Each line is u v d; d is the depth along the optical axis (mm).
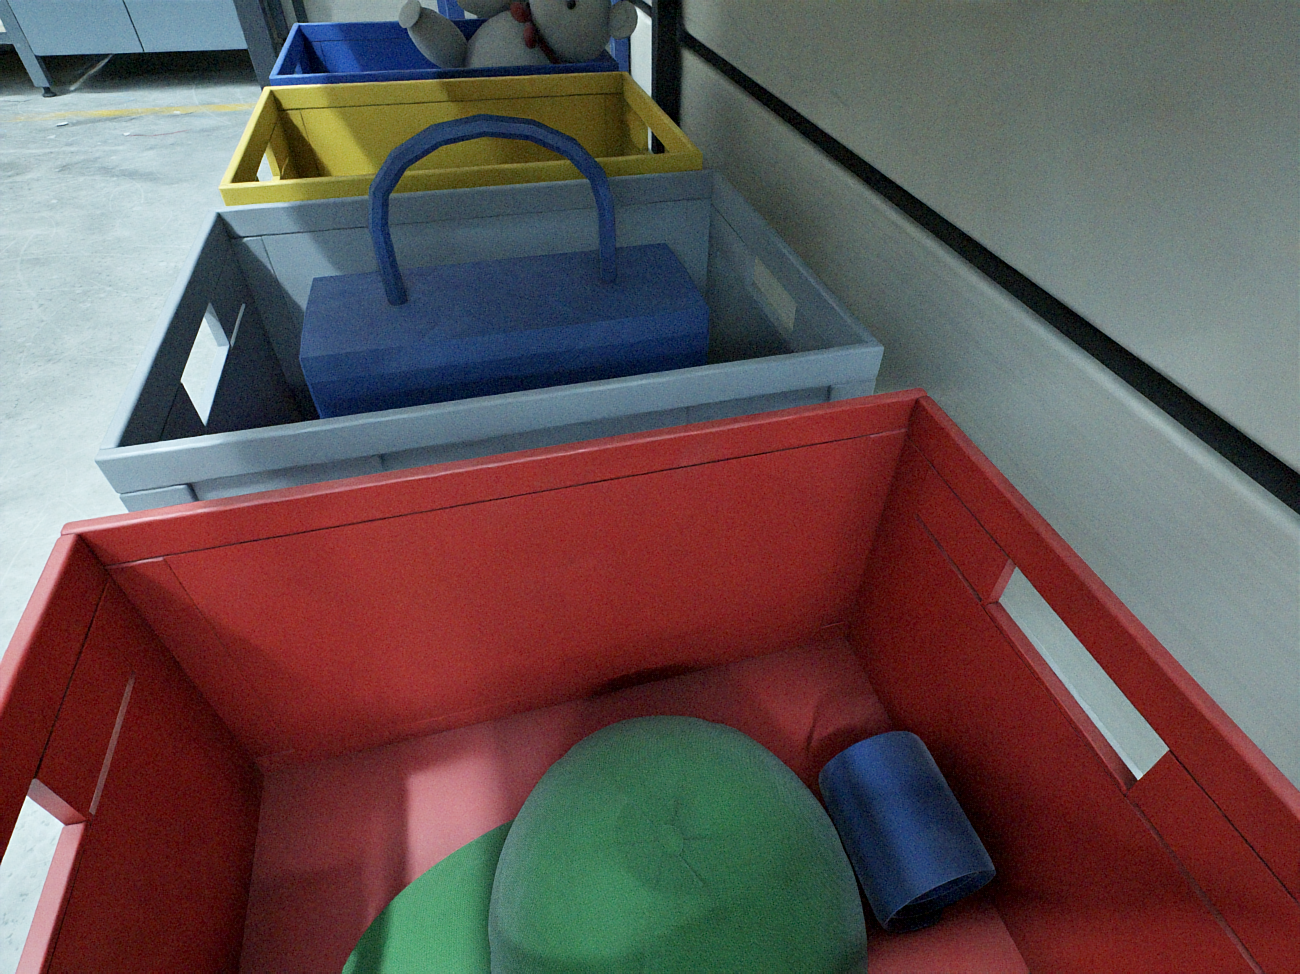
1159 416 462
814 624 495
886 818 362
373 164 843
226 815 374
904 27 634
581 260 522
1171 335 439
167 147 1948
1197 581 450
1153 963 285
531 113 854
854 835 372
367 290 479
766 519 407
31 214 1608
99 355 1201
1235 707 440
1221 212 398
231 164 599
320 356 424
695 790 331
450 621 389
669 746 346
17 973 229
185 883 324
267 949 366
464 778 434
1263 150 372
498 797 426
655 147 1304
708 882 301
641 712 469
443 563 360
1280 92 360
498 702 451
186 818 335
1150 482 471
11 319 1278
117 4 2154
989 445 620
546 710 469
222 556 319
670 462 358
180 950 310
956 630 378
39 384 1137
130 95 2293
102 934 262
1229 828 242
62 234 1537
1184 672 254
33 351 1205
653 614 436
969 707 378
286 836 407
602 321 461
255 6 1020
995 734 360
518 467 333
